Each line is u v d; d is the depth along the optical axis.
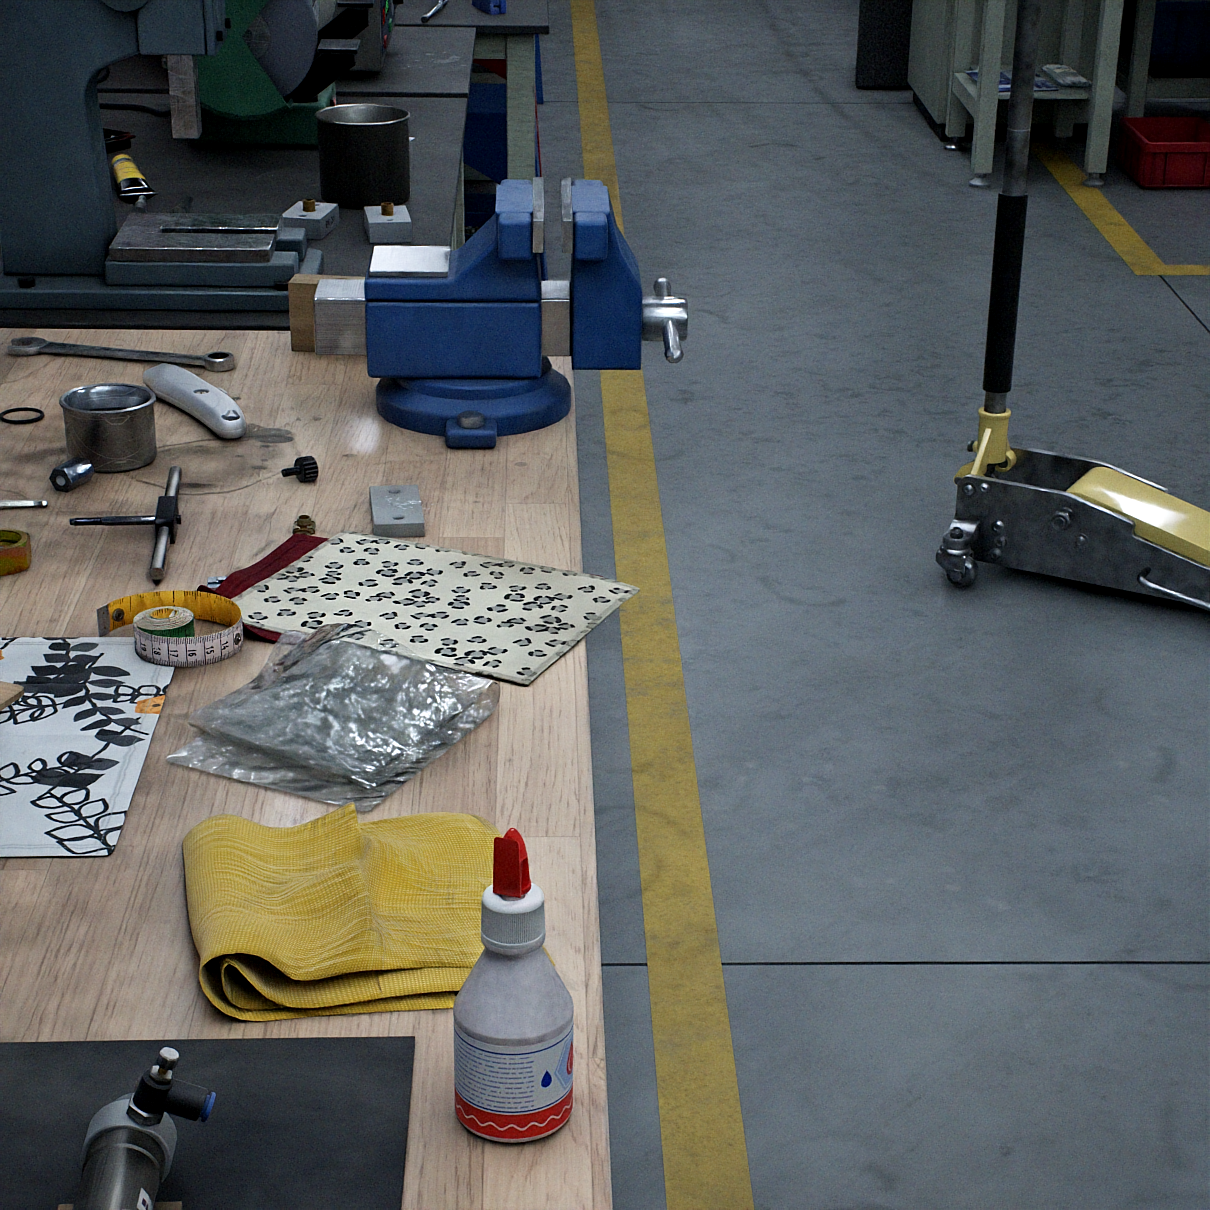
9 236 2.071
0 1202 0.912
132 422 1.629
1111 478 3.581
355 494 1.610
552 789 1.226
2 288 2.049
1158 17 6.355
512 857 0.915
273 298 2.057
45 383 1.813
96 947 1.082
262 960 1.056
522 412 1.722
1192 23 6.365
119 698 1.314
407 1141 0.953
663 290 1.808
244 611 1.419
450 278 1.704
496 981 0.931
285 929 1.061
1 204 2.059
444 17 3.384
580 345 1.725
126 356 1.864
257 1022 1.029
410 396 1.733
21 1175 0.927
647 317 1.744
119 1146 0.882
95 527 1.548
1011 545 3.572
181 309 2.059
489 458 1.679
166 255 2.054
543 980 0.935
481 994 0.933
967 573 3.559
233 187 2.465
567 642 1.389
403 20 3.357
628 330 1.722
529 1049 0.932
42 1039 1.016
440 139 2.684
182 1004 1.041
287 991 1.040
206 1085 0.981
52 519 1.559
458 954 1.070
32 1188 0.920
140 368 1.851
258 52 2.511
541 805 1.210
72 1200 0.913
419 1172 0.935
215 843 1.132
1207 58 6.404
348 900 1.078
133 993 1.048
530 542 1.536
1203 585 3.451
